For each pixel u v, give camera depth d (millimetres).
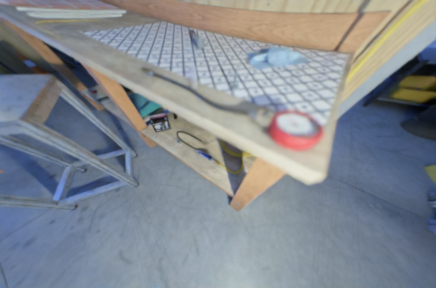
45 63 2222
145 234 891
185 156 965
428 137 1450
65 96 718
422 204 1065
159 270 787
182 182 1122
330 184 1135
